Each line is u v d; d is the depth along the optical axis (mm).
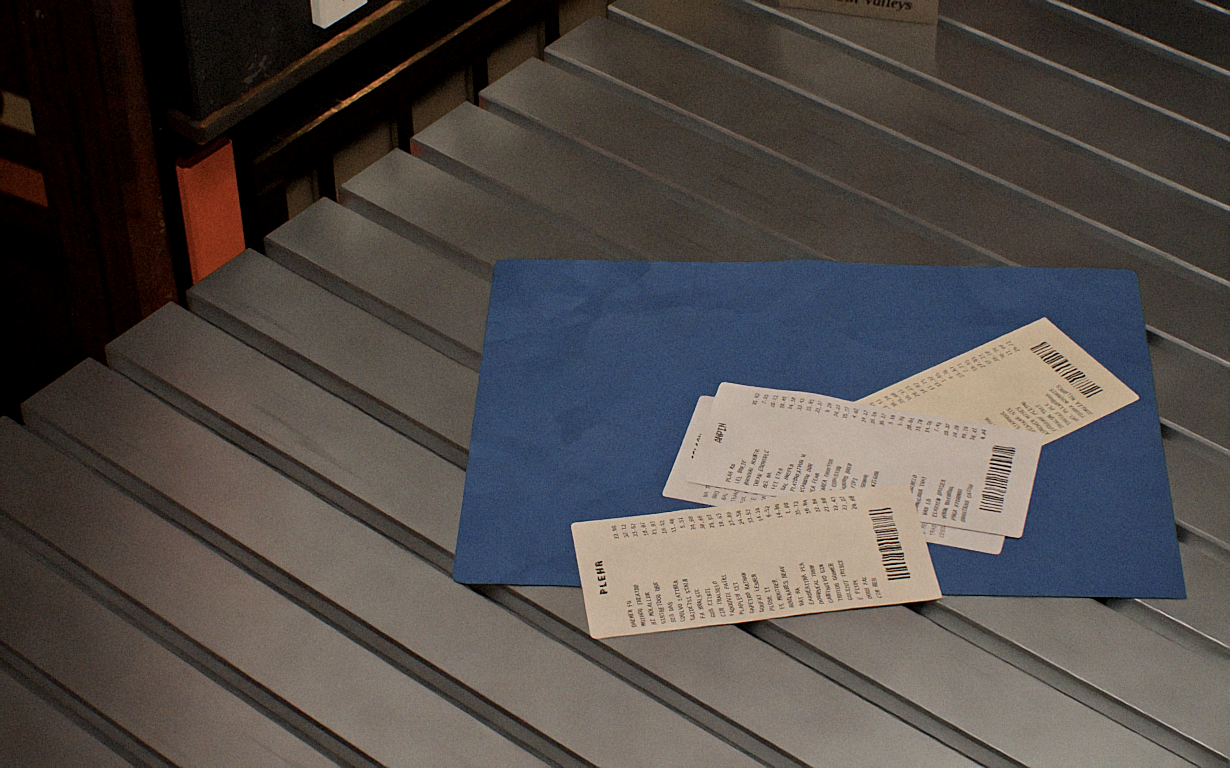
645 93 1335
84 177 1310
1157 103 1321
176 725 1018
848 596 1062
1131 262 1224
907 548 1083
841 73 1345
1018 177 1275
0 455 1138
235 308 1211
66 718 1021
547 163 1290
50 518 1107
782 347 1180
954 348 1179
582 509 1105
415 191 1275
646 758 1002
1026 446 1127
